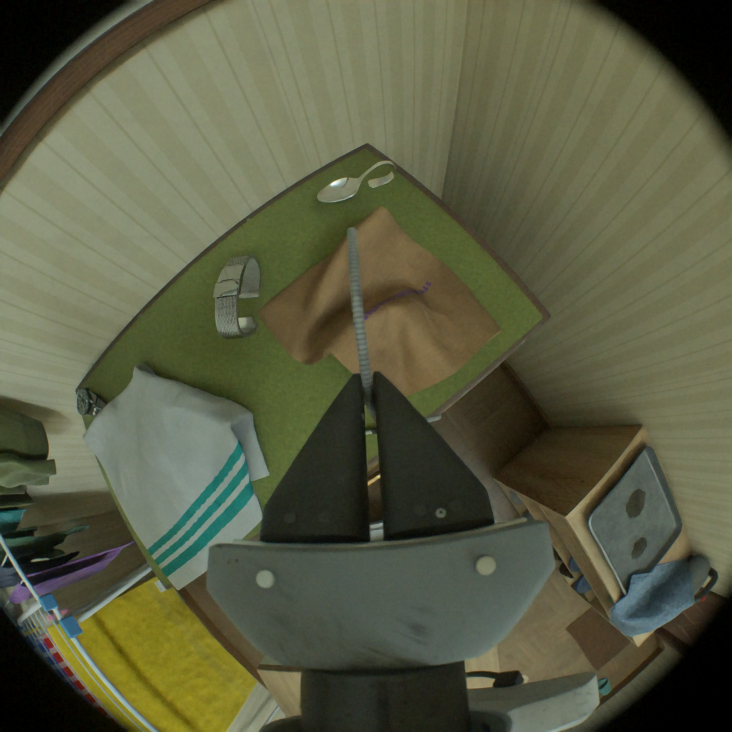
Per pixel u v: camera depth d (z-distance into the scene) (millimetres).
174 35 127
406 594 66
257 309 384
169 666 420
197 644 564
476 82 351
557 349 723
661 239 270
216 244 417
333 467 110
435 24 242
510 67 275
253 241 406
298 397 358
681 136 140
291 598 67
